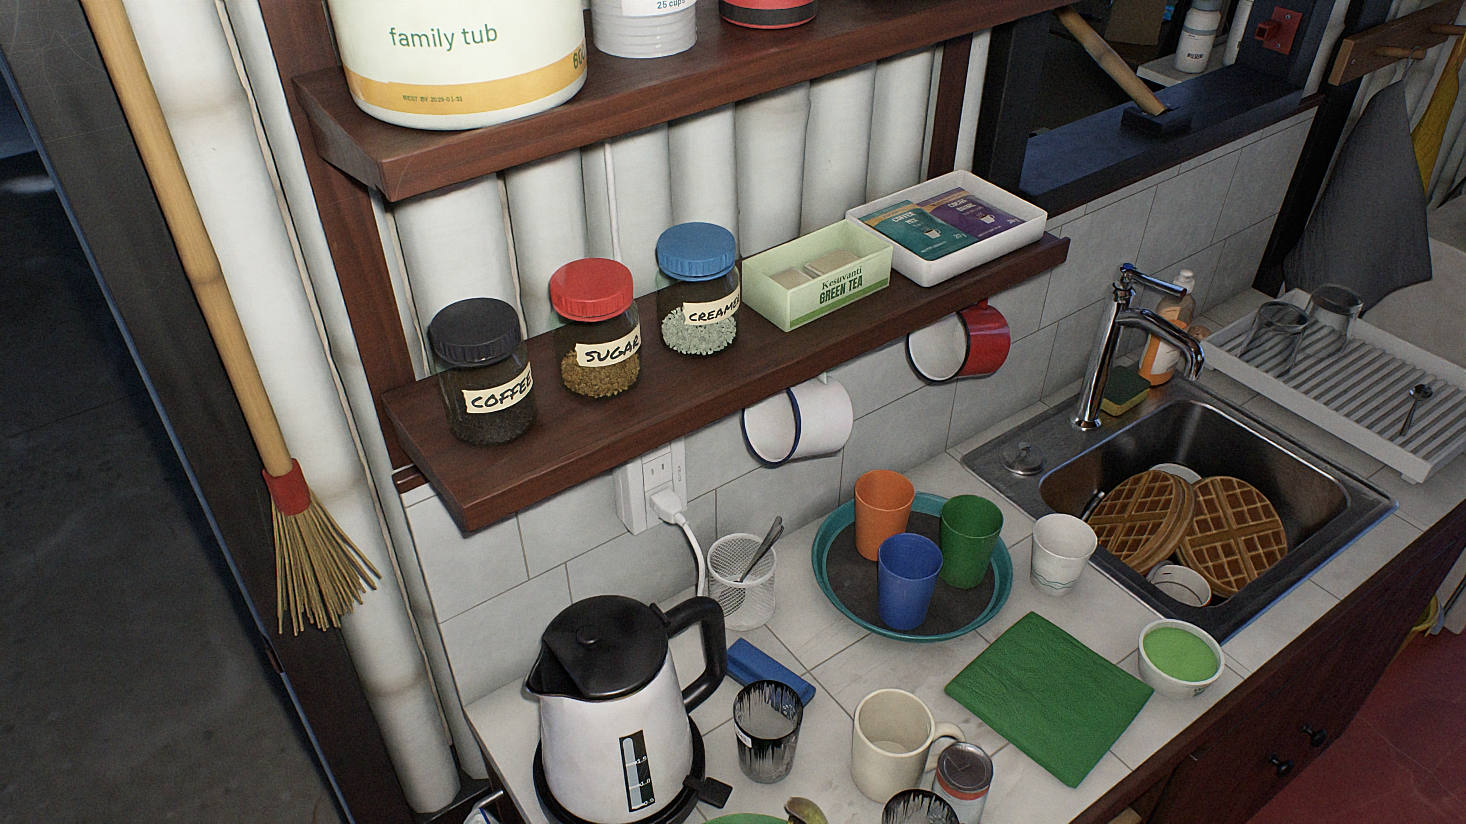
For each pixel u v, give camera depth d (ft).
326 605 2.996
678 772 3.358
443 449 2.723
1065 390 5.209
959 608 4.115
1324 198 5.699
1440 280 6.512
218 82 2.278
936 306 3.243
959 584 4.176
